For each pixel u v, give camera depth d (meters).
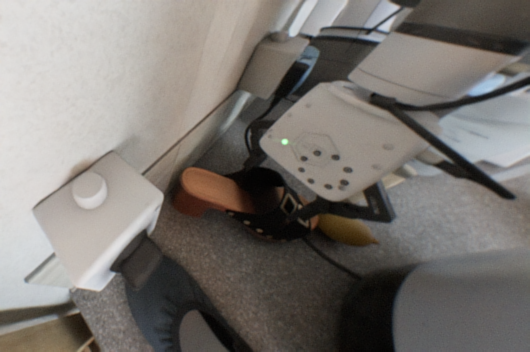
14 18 0.059
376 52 0.158
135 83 0.122
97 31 0.082
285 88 0.297
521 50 0.114
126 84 0.116
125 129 0.144
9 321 0.188
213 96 0.268
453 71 0.127
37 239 0.141
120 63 0.102
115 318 0.250
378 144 0.161
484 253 0.181
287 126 0.221
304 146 0.208
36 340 0.172
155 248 0.120
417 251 0.296
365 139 0.167
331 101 0.184
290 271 0.282
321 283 0.271
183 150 0.290
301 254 0.296
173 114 0.197
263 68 0.288
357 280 0.258
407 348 0.165
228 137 0.466
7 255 0.125
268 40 0.282
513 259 0.155
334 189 0.192
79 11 0.072
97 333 0.241
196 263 0.290
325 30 0.315
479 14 0.114
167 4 0.103
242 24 0.197
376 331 0.193
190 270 0.284
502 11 0.109
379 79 0.152
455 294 0.161
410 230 0.317
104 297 0.265
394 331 0.179
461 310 0.151
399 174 0.327
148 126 0.170
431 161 0.151
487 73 0.123
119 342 0.235
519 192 0.359
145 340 0.236
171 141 0.243
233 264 0.289
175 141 0.256
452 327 0.149
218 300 0.261
